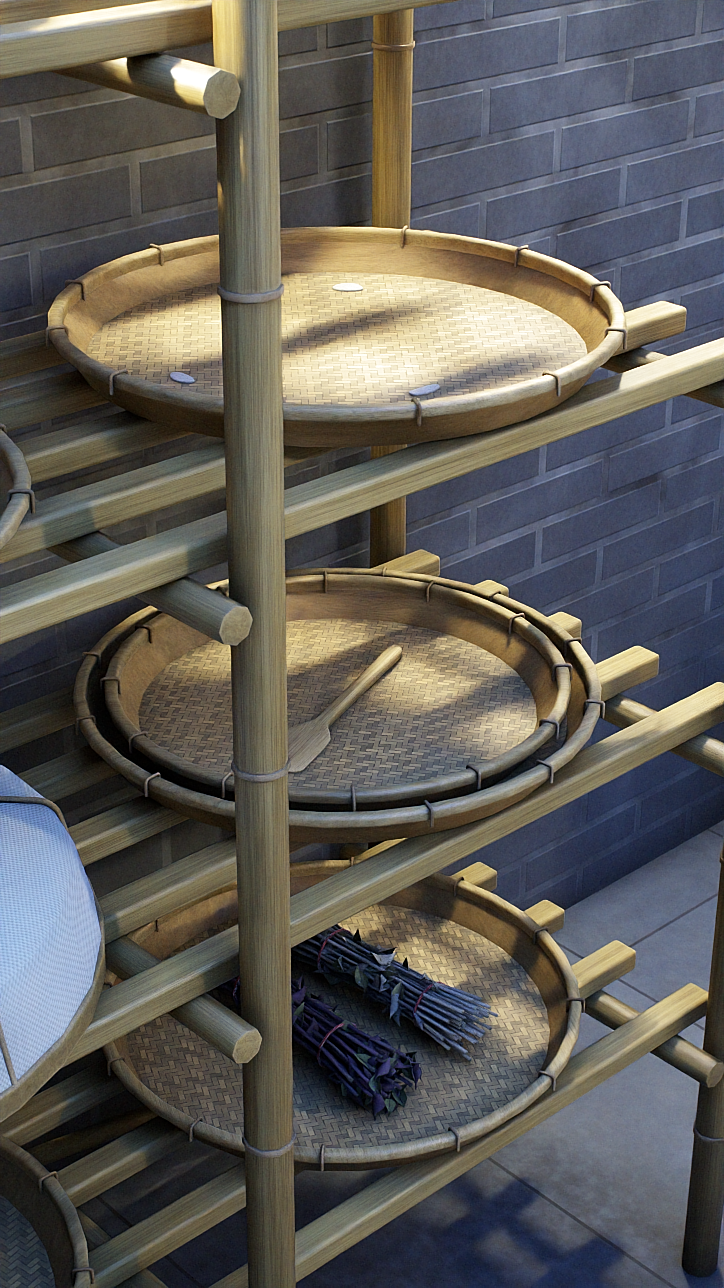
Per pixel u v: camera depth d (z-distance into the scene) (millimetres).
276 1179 1778
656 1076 2733
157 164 2091
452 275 2069
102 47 1325
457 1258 2437
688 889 3121
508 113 2410
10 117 1955
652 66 2555
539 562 2742
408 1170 2043
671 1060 2266
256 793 1599
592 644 2887
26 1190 1983
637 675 2179
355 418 1649
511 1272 2418
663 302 2033
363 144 2272
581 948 2986
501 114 2403
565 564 2782
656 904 3085
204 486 1666
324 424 1663
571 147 2505
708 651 3096
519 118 2426
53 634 2210
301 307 1994
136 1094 2082
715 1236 2388
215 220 2167
